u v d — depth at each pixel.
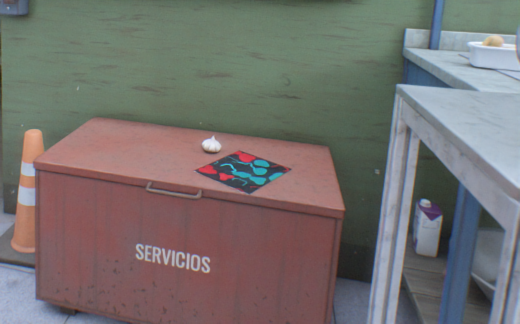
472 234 0.924
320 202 1.126
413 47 1.417
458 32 1.380
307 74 1.529
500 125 0.609
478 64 1.094
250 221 1.168
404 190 0.826
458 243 0.934
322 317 1.155
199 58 1.617
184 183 1.198
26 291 1.462
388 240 0.845
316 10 1.493
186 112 1.657
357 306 1.458
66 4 1.720
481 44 1.153
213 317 1.233
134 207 1.248
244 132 1.612
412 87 0.816
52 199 1.312
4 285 1.485
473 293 1.217
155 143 1.474
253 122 1.599
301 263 1.149
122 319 1.309
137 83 1.690
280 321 1.185
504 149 0.518
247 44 1.566
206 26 1.594
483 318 1.126
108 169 1.263
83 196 1.285
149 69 1.671
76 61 1.742
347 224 1.564
